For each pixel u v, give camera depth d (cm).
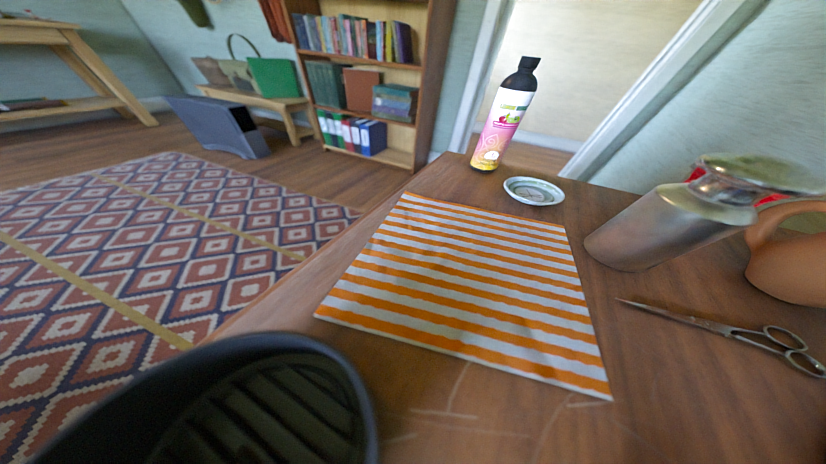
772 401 17.1
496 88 247.6
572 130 250.6
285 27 149.8
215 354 12.3
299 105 193.2
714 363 19.0
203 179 154.4
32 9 168.8
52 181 138.5
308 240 119.4
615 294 23.7
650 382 17.4
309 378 15.1
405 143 195.5
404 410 14.8
